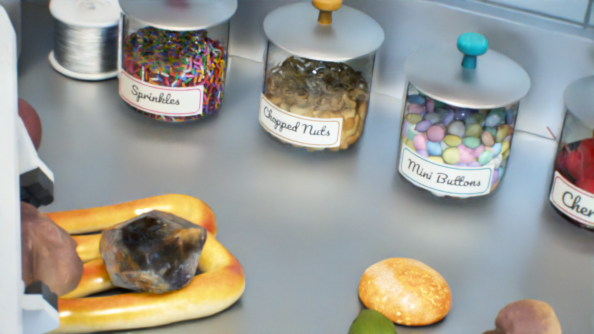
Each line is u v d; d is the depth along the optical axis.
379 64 1.106
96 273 0.861
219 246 0.886
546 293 0.914
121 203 0.930
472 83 0.953
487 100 0.940
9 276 0.556
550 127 1.079
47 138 1.017
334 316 0.872
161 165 1.000
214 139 1.037
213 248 0.883
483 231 0.968
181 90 1.022
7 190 0.582
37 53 1.123
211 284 0.852
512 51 1.060
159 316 0.838
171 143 1.027
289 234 0.943
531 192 1.016
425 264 0.928
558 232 0.975
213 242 0.886
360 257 0.928
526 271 0.932
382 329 0.802
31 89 1.074
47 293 0.606
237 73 1.126
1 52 0.626
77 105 1.060
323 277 0.906
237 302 0.875
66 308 0.825
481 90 0.947
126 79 1.035
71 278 0.627
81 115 1.048
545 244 0.961
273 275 0.902
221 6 1.020
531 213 0.993
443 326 0.874
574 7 1.062
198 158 1.013
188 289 0.847
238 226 0.945
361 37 0.998
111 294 0.870
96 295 0.868
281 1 1.110
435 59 0.978
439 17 1.068
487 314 0.889
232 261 0.878
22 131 0.637
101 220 0.918
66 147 1.009
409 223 0.967
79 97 1.071
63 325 0.823
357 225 0.959
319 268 0.913
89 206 0.949
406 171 0.989
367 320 0.808
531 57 1.057
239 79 1.118
